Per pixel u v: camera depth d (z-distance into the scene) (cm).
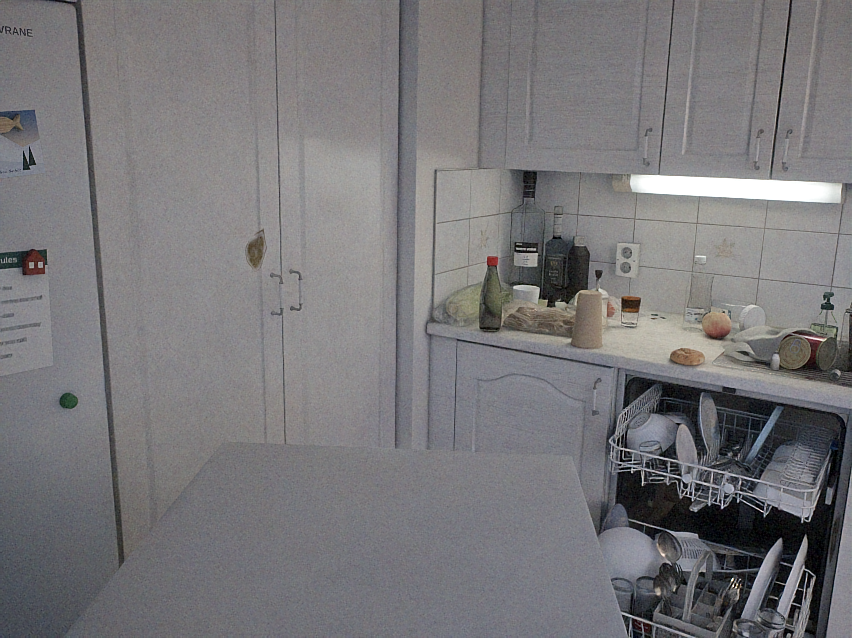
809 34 198.3
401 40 223.0
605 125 231.4
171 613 89.5
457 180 246.7
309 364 209.5
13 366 135.0
